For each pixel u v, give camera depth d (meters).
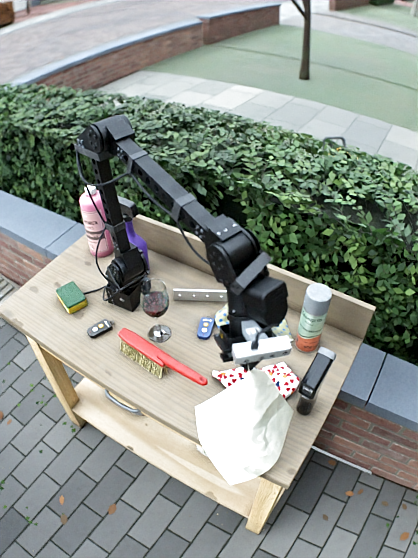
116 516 1.512
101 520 1.495
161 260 1.399
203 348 1.143
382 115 4.385
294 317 1.214
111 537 1.443
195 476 1.478
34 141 2.126
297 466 0.891
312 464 1.665
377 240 1.331
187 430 0.969
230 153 1.618
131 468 1.673
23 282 2.390
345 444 1.579
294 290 1.184
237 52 6.293
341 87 5.055
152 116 1.916
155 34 5.541
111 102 2.106
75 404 1.701
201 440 0.946
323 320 1.043
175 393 1.044
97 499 1.563
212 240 0.727
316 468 1.650
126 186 1.819
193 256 1.335
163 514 1.524
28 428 1.793
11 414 1.842
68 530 1.452
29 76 4.268
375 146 3.767
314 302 0.994
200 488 1.442
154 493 1.592
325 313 1.024
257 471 0.862
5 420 1.816
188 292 1.247
